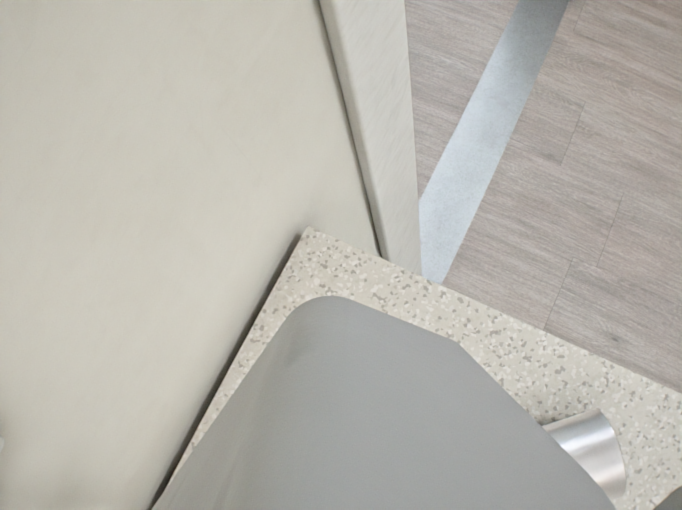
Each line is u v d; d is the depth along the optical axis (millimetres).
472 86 1440
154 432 323
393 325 56
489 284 1286
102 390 258
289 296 375
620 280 1251
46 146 173
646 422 324
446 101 1435
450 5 1525
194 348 328
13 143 160
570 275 1269
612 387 333
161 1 191
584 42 1444
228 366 385
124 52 187
